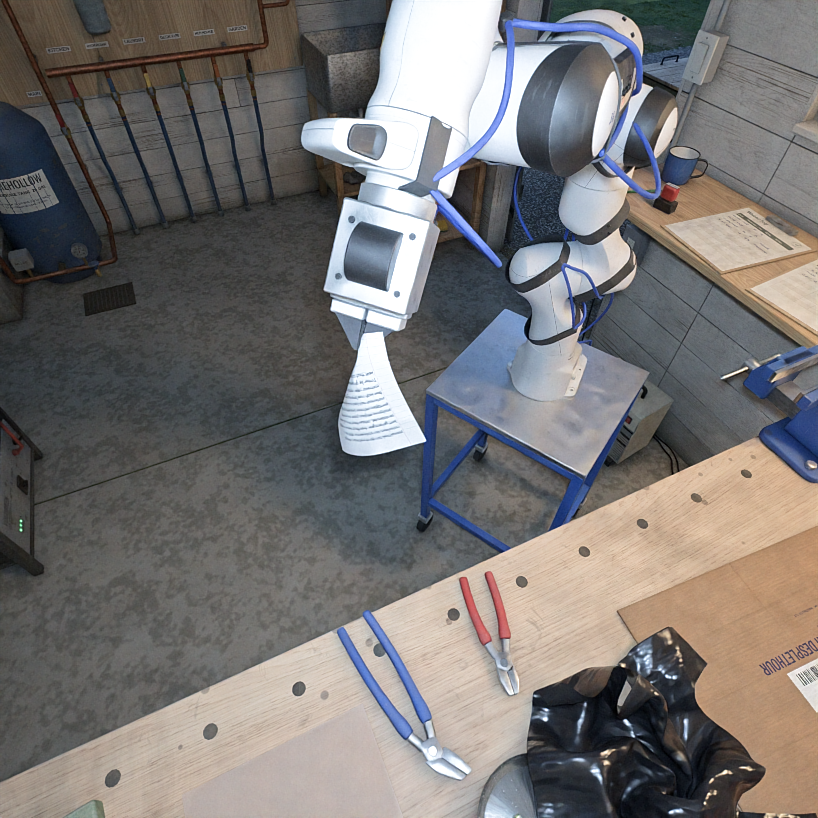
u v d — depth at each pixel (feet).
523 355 4.134
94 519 6.154
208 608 5.492
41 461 6.681
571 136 1.411
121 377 7.643
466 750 2.202
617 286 3.458
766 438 3.226
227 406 7.294
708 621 2.536
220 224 10.350
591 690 2.139
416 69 1.296
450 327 8.394
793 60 4.203
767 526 2.884
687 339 6.055
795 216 4.563
